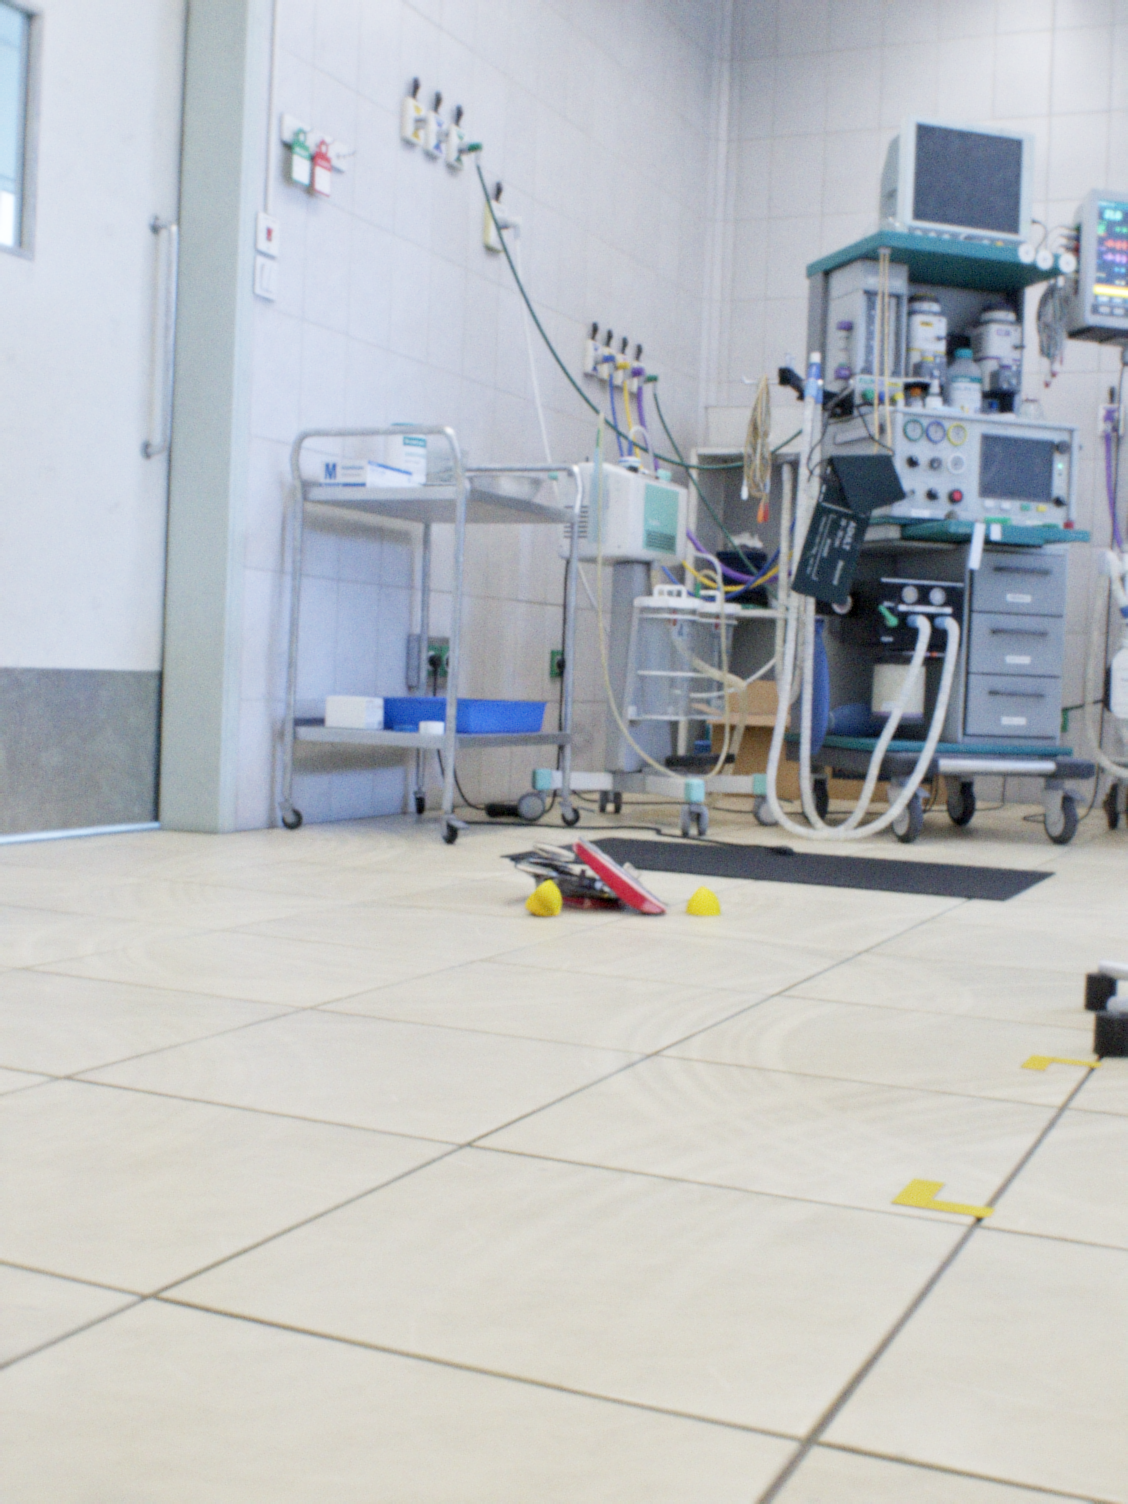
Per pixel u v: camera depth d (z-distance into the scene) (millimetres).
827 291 4880
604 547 4620
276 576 4167
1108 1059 1911
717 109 6600
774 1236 1257
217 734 3984
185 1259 1156
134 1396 935
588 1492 847
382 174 4497
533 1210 1296
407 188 4615
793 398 6543
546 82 5328
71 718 3774
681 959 2485
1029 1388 994
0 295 3505
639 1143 1495
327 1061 1756
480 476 4386
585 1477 863
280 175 4085
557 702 5651
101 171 3758
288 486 4191
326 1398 945
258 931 2582
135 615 3953
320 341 4281
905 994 2272
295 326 4179
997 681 4633
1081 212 4878
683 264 6440
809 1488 860
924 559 4815
